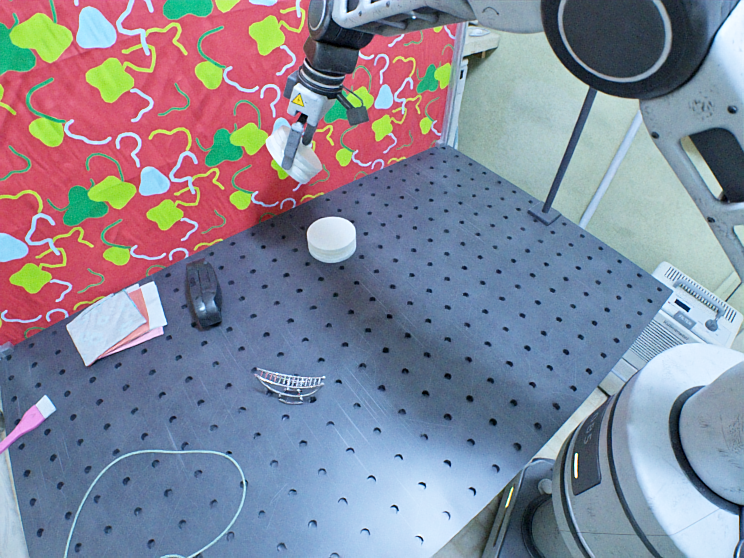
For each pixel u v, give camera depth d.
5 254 0.565
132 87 0.556
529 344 0.688
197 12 0.546
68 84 0.492
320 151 0.880
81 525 0.472
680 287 1.085
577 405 0.609
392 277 0.791
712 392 0.400
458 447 0.568
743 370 0.382
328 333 0.702
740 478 0.342
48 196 0.565
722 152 0.221
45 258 0.619
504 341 0.692
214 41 0.591
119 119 0.572
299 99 0.534
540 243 0.862
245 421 0.591
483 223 0.904
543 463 0.989
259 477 0.536
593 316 0.729
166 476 0.529
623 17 0.189
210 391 0.623
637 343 1.137
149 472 0.531
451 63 0.957
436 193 0.977
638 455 0.415
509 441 0.573
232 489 0.523
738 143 0.209
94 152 0.576
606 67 0.223
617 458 0.448
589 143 1.236
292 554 0.470
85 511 0.485
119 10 0.477
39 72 0.457
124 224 0.686
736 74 0.176
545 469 0.979
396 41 0.814
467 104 1.557
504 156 1.543
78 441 0.556
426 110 1.012
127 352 0.665
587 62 0.231
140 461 0.541
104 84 0.526
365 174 1.021
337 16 0.427
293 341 0.690
